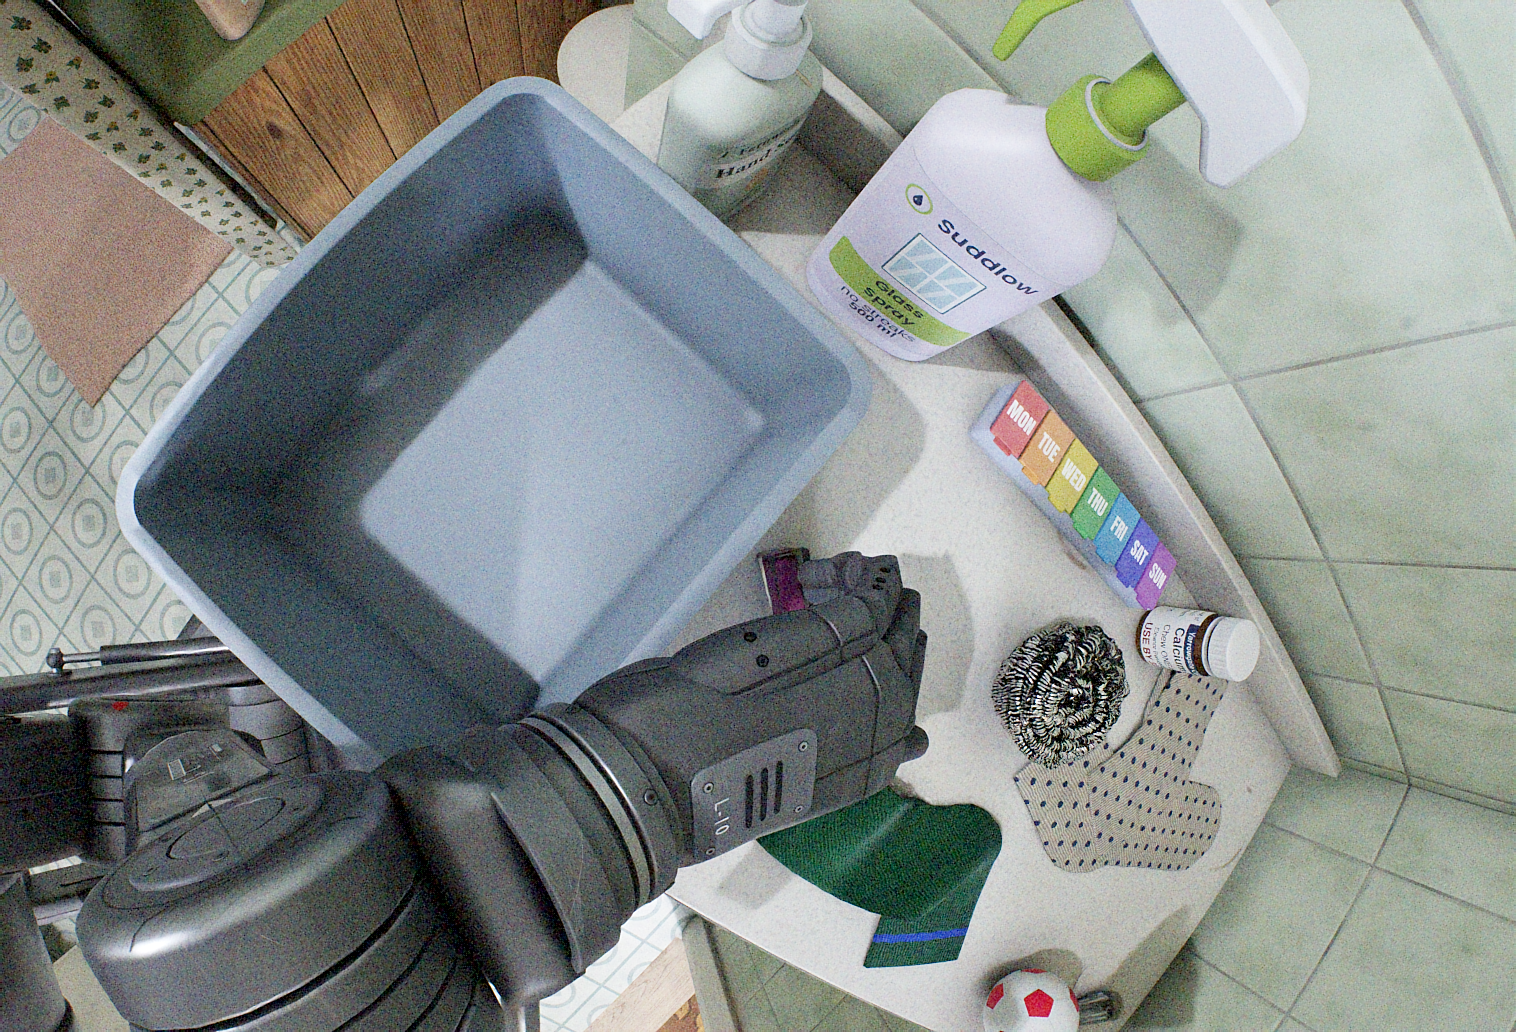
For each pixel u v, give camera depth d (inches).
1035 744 12.01
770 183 12.37
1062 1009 12.45
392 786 4.47
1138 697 15.46
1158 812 15.67
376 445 10.37
